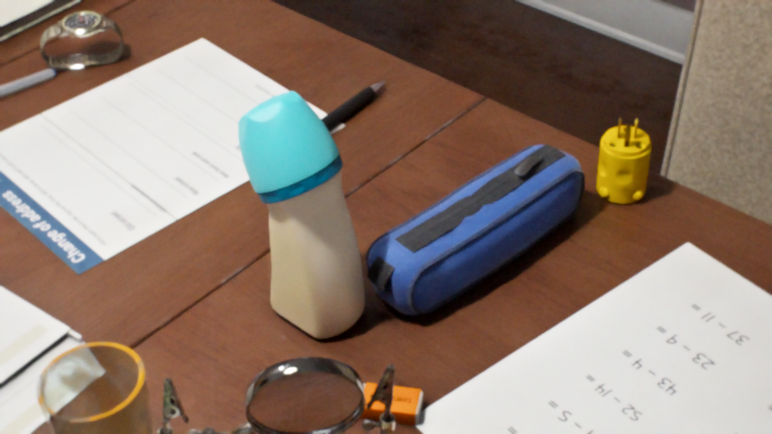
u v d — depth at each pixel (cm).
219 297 89.4
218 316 87.8
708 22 103.0
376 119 106.8
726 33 102.0
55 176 101.7
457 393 81.1
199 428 79.6
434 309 86.6
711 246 91.9
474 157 101.8
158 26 120.9
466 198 89.0
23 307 88.4
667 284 88.7
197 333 86.5
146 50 117.3
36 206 98.6
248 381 82.7
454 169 100.6
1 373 83.2
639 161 93.5
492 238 87.1
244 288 90.1
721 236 92.8
